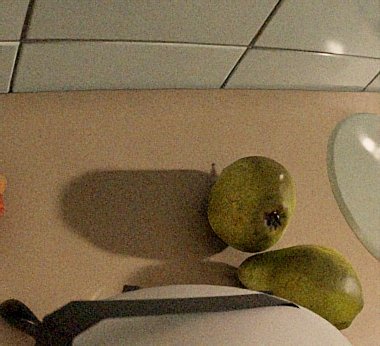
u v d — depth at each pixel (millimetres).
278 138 500
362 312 428
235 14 424
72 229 366
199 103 483
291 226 448
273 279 358
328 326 103
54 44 384
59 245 356
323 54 519
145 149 430
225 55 470
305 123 529
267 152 484
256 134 491
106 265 362
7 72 391
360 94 601
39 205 366
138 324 90
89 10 366
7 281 326
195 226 409
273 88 545
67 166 392
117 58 425
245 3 415
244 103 508
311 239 449
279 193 359
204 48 451
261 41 467
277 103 528
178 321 90
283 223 362
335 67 547
